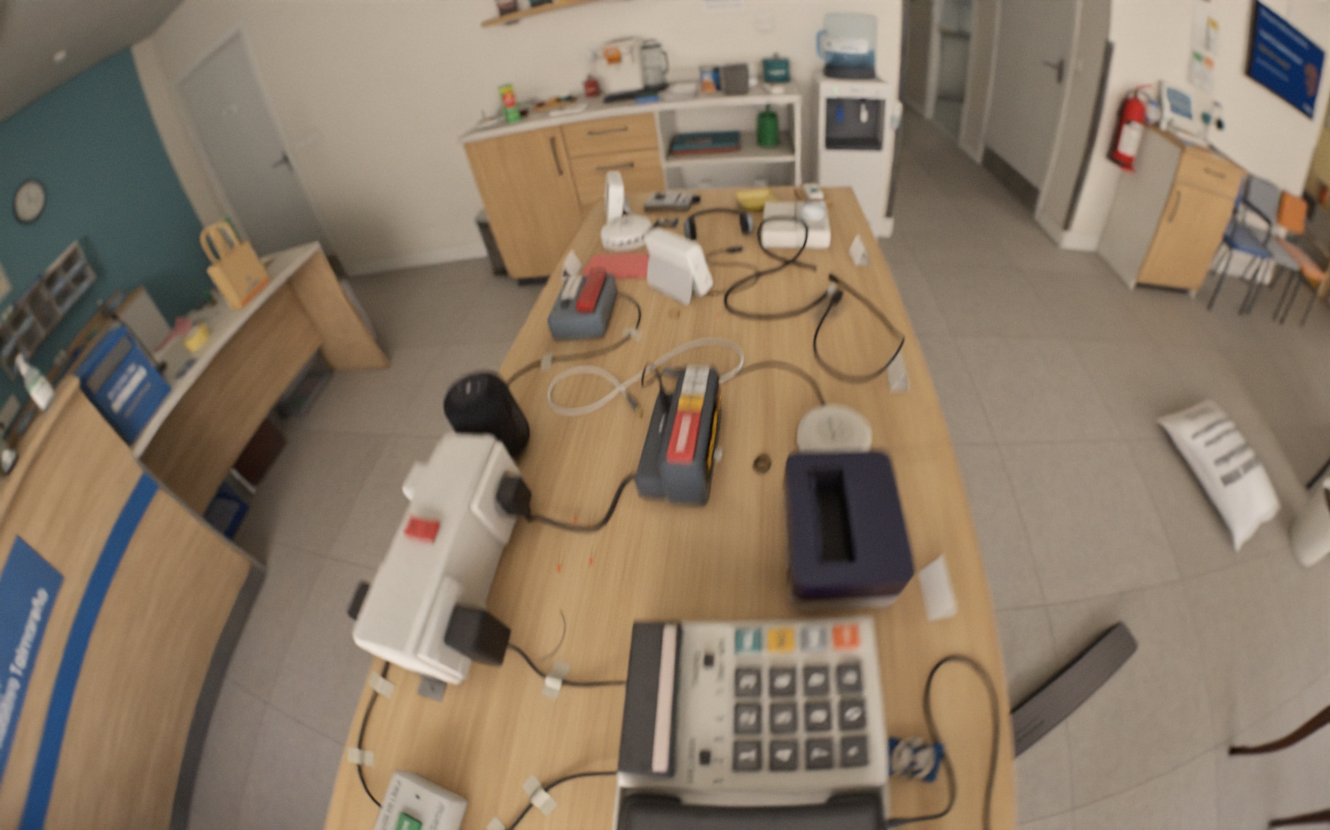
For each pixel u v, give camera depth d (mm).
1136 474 1279
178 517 1039
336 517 1583
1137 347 1696
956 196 2858
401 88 2100
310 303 1928
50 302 1204
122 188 1695
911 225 2593
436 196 2613
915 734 330
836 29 1768
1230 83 1186
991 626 382
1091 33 1521
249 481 1694
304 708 1057
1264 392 1346
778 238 876
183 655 935
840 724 309
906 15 1651
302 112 2157
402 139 2332
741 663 359
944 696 348
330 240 2869
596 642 430
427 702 391
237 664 1138
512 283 2602
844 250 869
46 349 1248
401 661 356
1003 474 1395
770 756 300
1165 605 948
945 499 488
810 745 301
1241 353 1548
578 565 492
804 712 321
